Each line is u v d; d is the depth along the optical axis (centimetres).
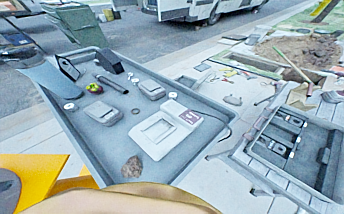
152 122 32.3
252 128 69.8
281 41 253.0
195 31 336.0
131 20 425.7
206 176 90.1
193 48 256.2
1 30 350.0
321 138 63.7
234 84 167.2
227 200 80.4
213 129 38.9
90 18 178.9
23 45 210.6
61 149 104.8
